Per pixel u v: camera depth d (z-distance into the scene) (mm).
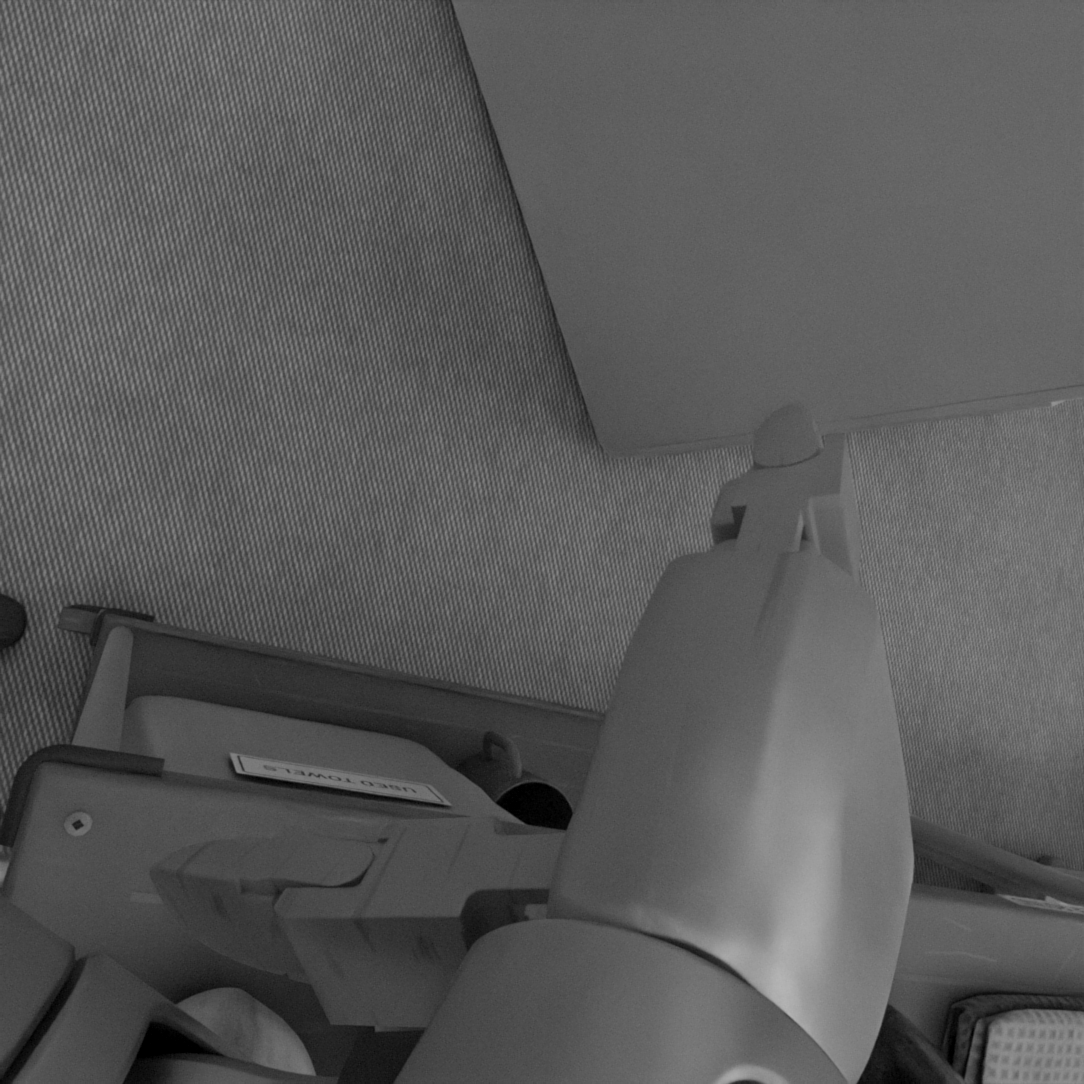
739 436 1097
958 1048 564
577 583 1430
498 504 1383
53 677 1178
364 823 451
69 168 1173
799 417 239
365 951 161
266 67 1254
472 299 1362
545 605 1412
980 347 760
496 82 1300
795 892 127
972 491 1705
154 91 1206
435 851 168
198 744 841
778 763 133
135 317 1203
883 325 842
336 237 1292
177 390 1223
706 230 1014
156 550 1217
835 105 801
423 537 1343
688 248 1053
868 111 773
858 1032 140
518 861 160
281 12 1260
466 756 1195
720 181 965
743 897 125
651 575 1475
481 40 1295
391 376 1322
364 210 1304
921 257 779
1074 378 697
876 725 161
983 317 747
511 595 1393
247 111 1247
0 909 115
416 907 156
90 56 1179
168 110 1212
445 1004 120
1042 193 668
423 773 952
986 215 713
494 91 1314
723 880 126
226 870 180
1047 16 621
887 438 1634
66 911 405
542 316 1401
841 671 151
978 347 762
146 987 123
